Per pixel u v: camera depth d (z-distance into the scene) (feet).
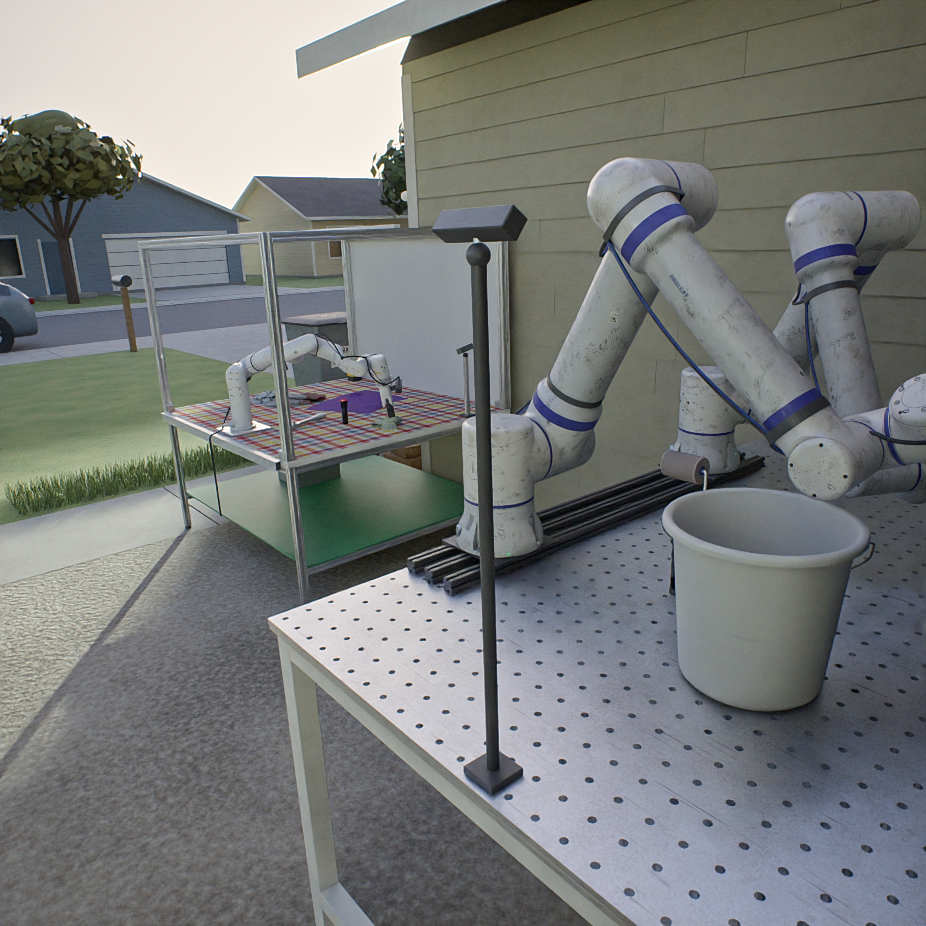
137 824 6.934
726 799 3.097
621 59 9.825
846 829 2.908
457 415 12.337
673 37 9.196
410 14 10.795
